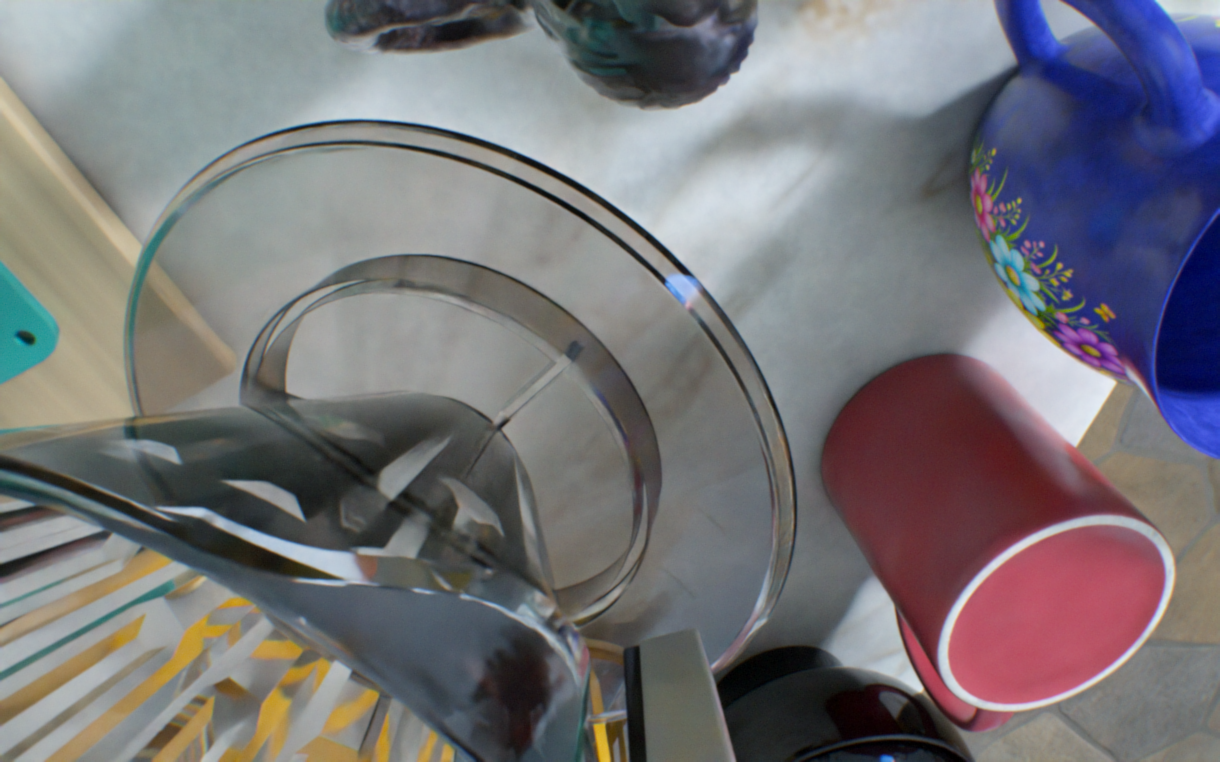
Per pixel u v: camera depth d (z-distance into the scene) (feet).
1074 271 0.891
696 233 1.109
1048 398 1.345
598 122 1.023
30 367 0.960
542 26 0.357
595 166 1.045
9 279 0.919
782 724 1.253
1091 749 6.965
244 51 0.917
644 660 0.366
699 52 0.293
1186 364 1.042
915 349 1.255
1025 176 0.933
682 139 1.052
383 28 0.432
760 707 1.290
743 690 1.434
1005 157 0.969
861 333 1.225
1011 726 6.640
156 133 0.935
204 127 0.942
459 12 0.440
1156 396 0.832
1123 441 5.551
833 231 1.146
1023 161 0.939
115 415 1.020
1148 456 5.660
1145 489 5.785
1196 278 1.110
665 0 0.279
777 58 1.031
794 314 1.190
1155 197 0.818
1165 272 0.784
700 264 1.129
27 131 0.877
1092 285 0.879
